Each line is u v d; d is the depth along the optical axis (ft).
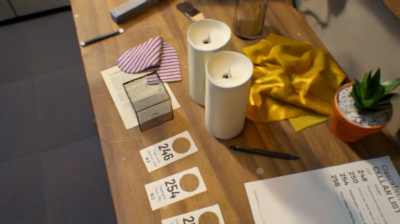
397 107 2.281
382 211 2.093
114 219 5.045
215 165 2.278
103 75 2.708
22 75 6.561
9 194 5.281
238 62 2.055
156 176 2.243
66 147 5.705
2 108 6.154
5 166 5.537
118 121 2.477
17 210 5.144
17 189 5.323
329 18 2.712
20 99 6.255
